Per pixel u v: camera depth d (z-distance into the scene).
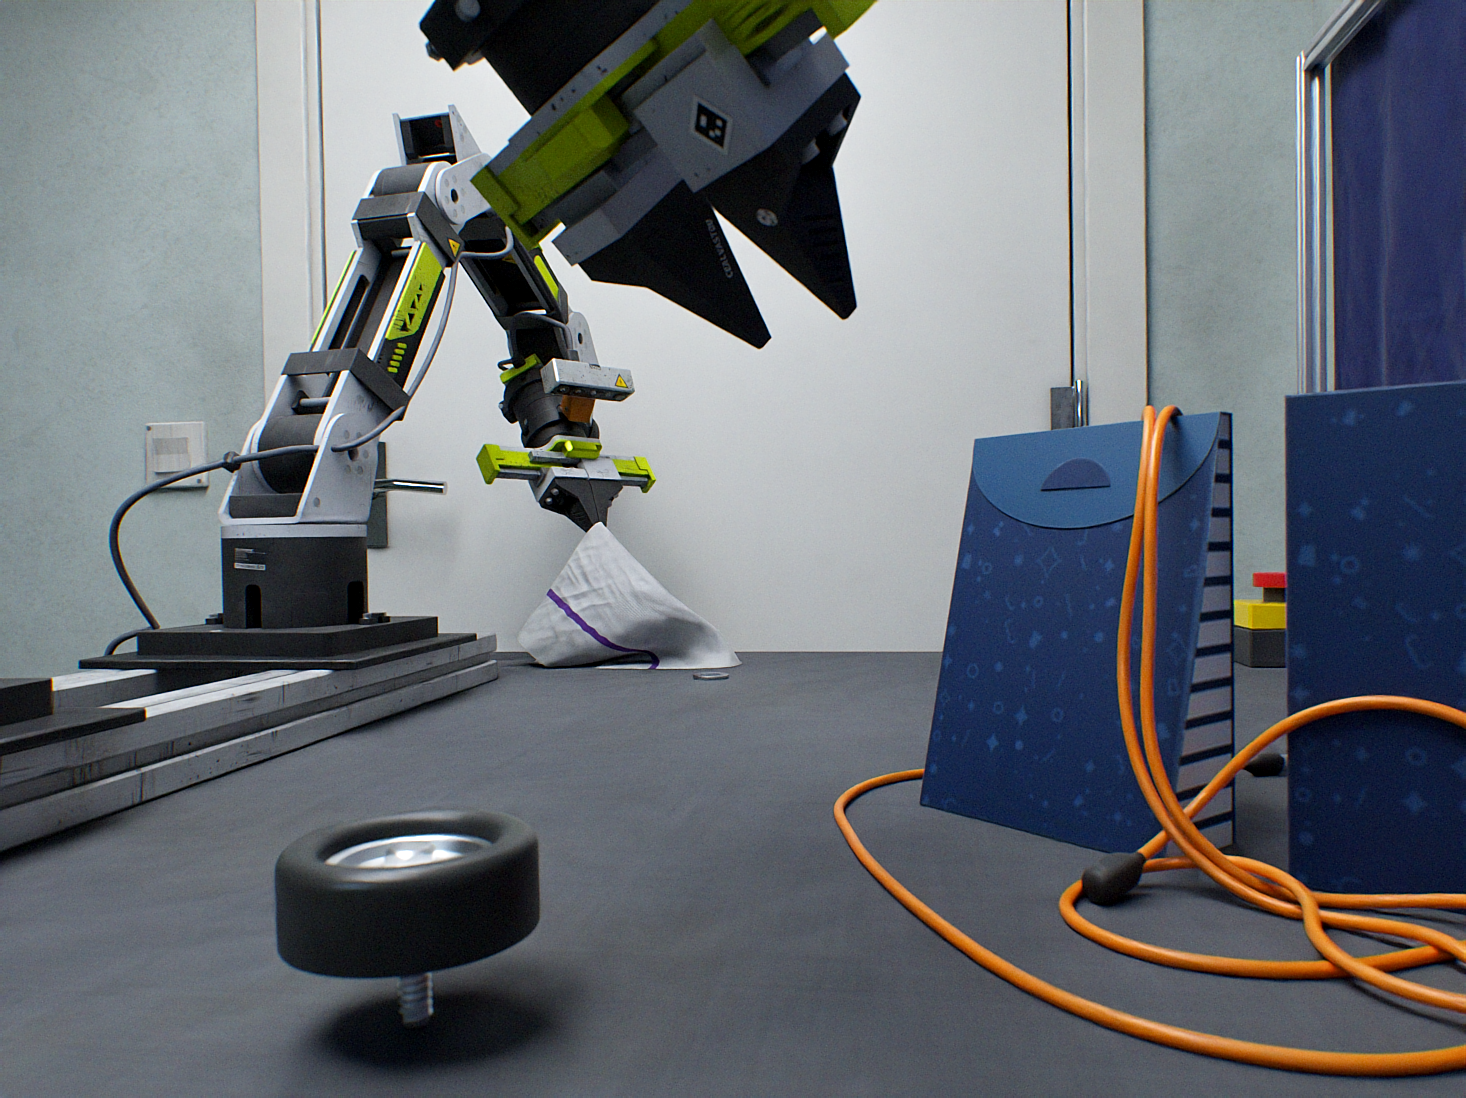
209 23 1.349
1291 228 1.159
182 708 0.509
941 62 1.214
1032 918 0.321
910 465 1.228
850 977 0.280
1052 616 0.425
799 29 0.264
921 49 1.217
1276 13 1.157
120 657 0.681
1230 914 0.322
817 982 0.277
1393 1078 0.224
